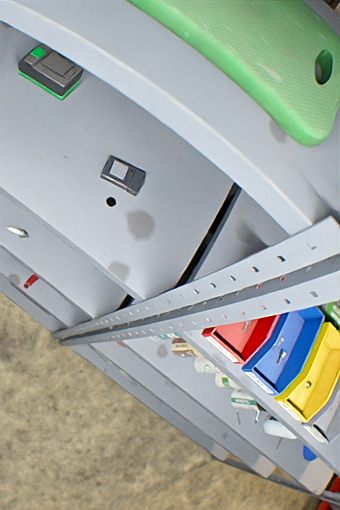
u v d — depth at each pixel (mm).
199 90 290
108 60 303
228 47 272
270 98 267
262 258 344
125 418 1876
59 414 1887
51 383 1930
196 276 704
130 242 721
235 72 280
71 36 307
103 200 743
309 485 892
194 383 1025
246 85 280
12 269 1522
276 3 301
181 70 295
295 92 263
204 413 1363
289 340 662
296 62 275
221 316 509
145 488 1760
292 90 263
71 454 1827
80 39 303
